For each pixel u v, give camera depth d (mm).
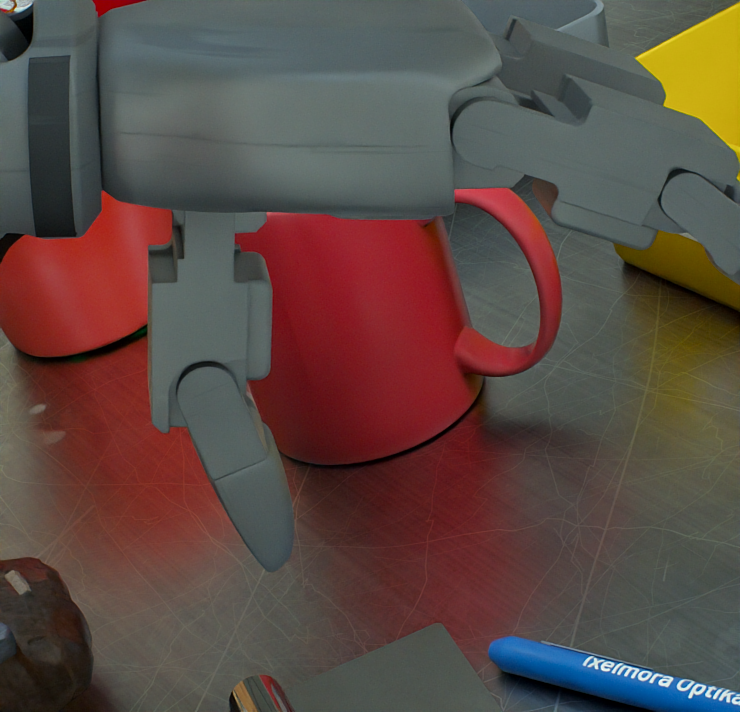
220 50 401
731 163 412
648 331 693
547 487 630
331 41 401
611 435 645
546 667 542
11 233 456
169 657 606
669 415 645
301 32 404
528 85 459
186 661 602
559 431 655
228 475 455
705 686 515
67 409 759
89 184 410
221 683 588
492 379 694
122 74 405
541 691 547
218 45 402
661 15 933
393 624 591
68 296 773
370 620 596
